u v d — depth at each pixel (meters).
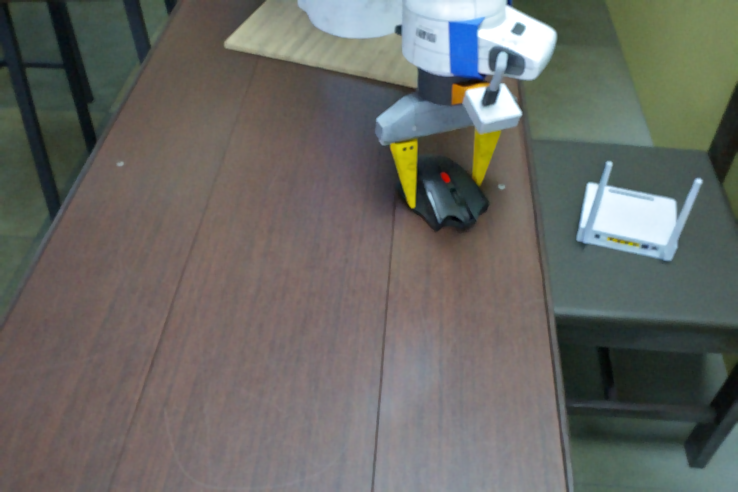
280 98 0.885
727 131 1.434
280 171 0.787
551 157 1.485
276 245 0.707
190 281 0.673
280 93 0.893
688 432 1.576
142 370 0.602
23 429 0.560
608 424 1.589
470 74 0.599
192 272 0.681
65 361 0.607
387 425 0.569
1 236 1.976
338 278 0.678
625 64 2.652
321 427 0.567
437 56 0.600
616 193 1.355
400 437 0.562
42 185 1.632
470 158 0.807
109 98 2.450
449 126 0.677
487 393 0.591
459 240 0.716
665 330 1.203
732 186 1.724
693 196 1.158
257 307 0.652
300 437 0.560
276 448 0.553
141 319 0.640
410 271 0.685
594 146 1.513
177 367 0.605
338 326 0.638
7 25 1.371
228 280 0.674
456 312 0.651
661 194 1.408
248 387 0.592
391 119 0.655
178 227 0.723
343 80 0.915
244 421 0.569
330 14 0.966
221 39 0.984
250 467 0.542
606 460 1.527
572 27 2.841
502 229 0.727
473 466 0.545
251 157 0.803
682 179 1.442
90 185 0.767
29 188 2.118
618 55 2.696
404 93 0.896
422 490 0.531
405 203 0.753
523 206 0.752
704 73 1.931
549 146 1.511
